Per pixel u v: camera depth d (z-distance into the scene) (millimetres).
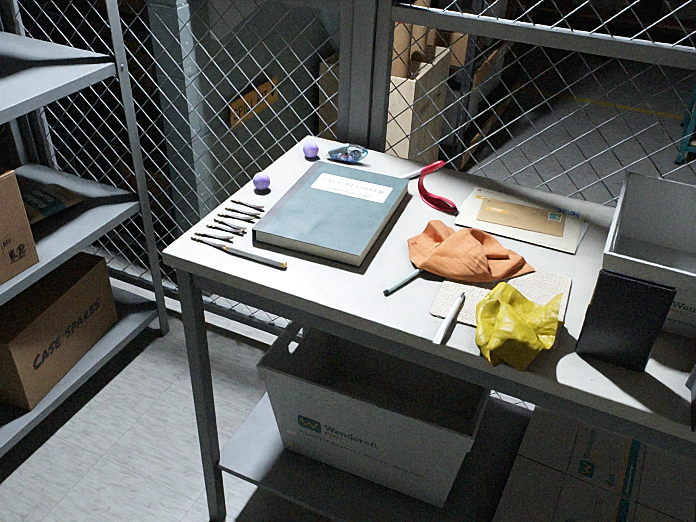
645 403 934
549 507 1432
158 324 2263
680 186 1203
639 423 937
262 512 1695
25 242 1602
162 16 1848
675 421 911
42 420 1913
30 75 1584
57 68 1628
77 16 2079
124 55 1697
